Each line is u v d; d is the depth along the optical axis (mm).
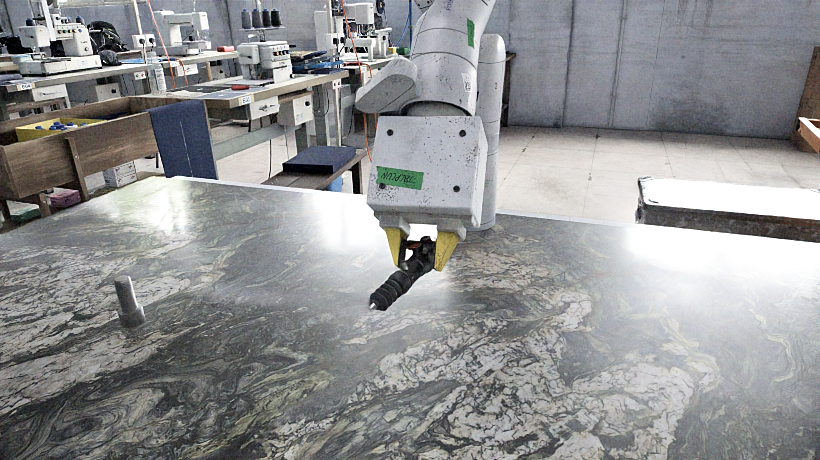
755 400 525
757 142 4506
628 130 4997
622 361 590
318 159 2369
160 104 2391
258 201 1110
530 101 5133
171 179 1270
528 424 504
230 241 920
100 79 4035
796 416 502
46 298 745
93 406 536
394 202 472
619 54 4785
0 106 3396
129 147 1971
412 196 469
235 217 1027
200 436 497
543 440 485
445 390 552
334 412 525
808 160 3971
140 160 4328
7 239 948
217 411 528
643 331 643
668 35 4610
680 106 4792
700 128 4802
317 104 3805
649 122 4937
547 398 537
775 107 4528
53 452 479
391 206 476
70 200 2135
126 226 995
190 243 915
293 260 846
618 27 4725
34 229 990
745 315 670
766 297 710
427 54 500
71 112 2187
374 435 495
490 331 651
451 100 485
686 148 4348
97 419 519
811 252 834
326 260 843
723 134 4754
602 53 4854
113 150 1907
